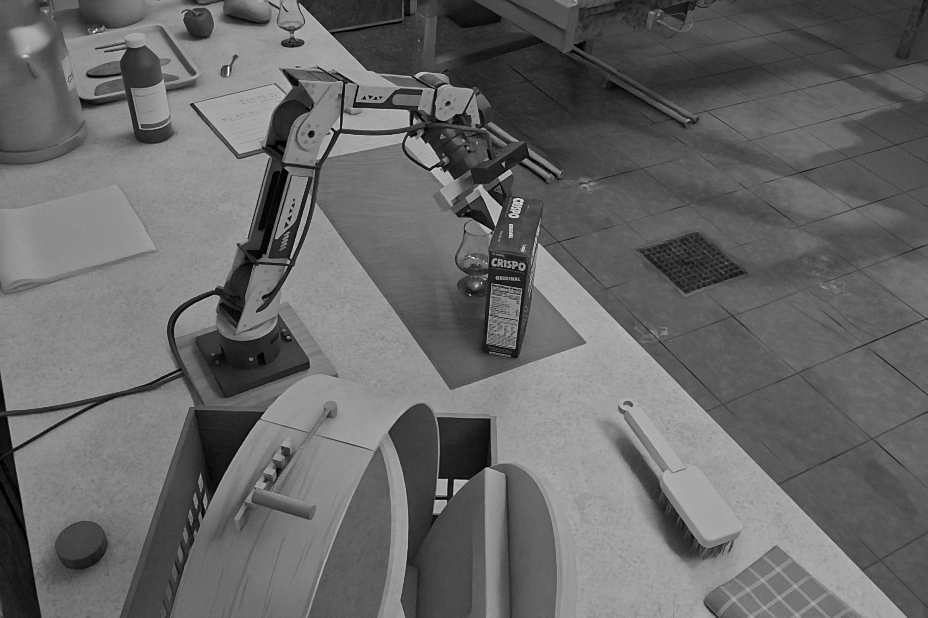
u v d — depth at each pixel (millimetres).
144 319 1480
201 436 1056
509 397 1368
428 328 1487
